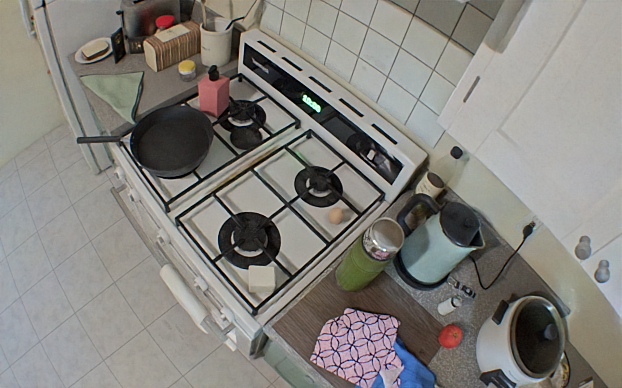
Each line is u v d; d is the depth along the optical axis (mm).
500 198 831
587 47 267
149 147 934
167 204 854
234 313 796
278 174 1025
